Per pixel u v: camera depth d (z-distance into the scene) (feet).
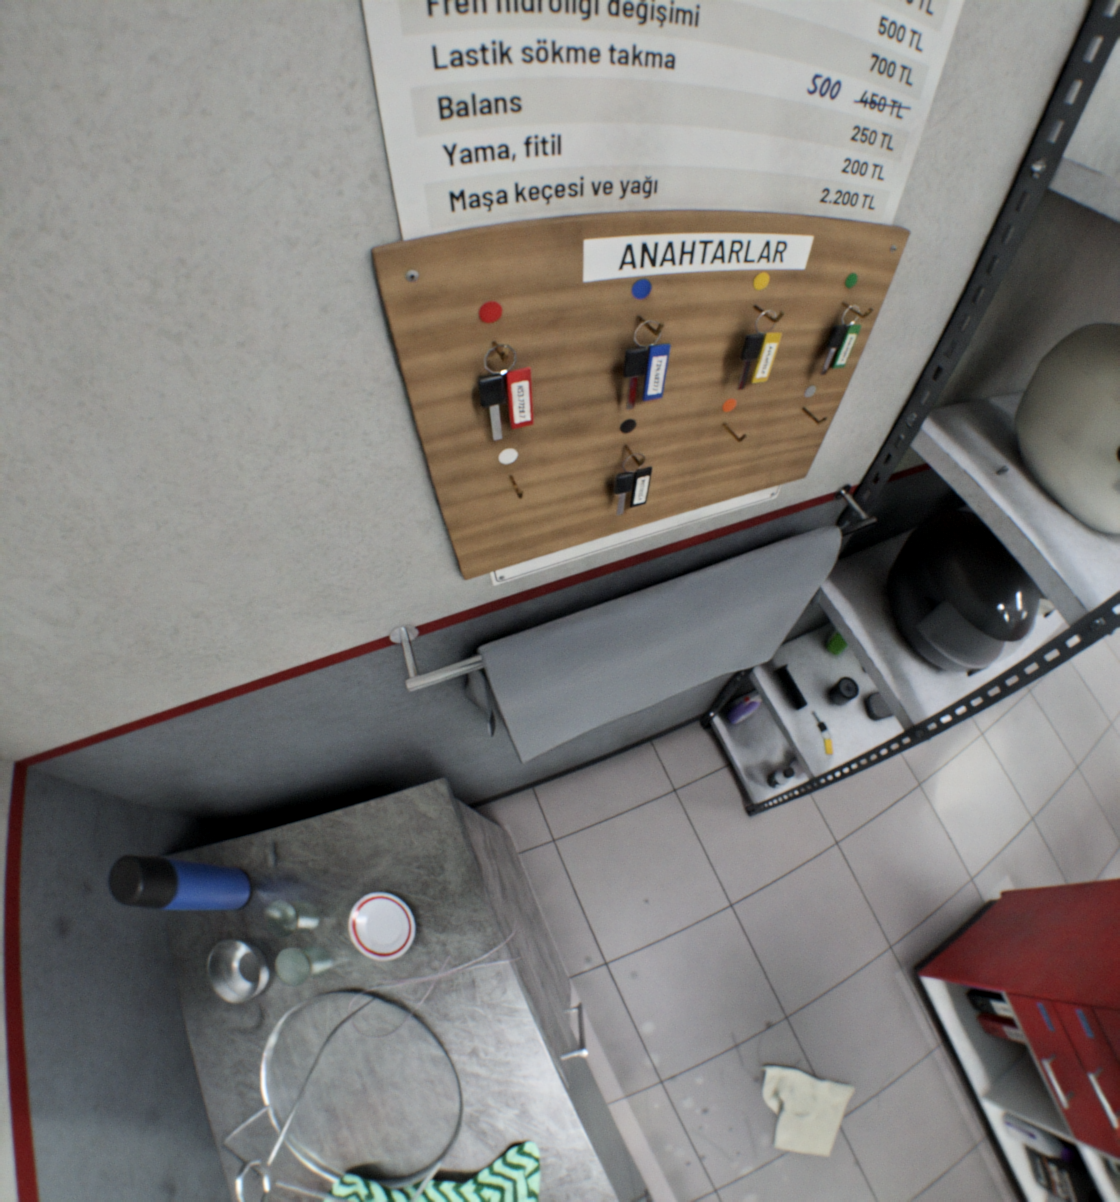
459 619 1.930
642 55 0.591
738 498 1.978
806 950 4.144
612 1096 3.357
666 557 2.167
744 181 0.868
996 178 0.969
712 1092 3.336
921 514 3.154
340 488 1.199
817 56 0.628
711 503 1.865
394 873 2.220
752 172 0.851
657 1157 2.948
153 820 2.219
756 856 4.775
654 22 0.540
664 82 0.644
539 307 0.966
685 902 4.527
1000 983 2.598
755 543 2.407
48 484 0.762
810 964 4.052
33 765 1.465
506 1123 1.514
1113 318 1.924
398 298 0.830
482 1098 1.585
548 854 4.835
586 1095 2.501
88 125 0.365
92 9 0.256
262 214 0.620
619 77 0.620
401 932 2.029
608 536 1.845
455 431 1.157
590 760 5.146
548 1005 2.356
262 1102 1.437
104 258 0.529
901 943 4.058
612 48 0.570
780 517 2.286
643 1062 3.564
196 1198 0.975
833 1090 3.190
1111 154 0.915
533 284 0.915
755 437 1.625
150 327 0.668
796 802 5.098
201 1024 1.620
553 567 1.891
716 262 1.003
